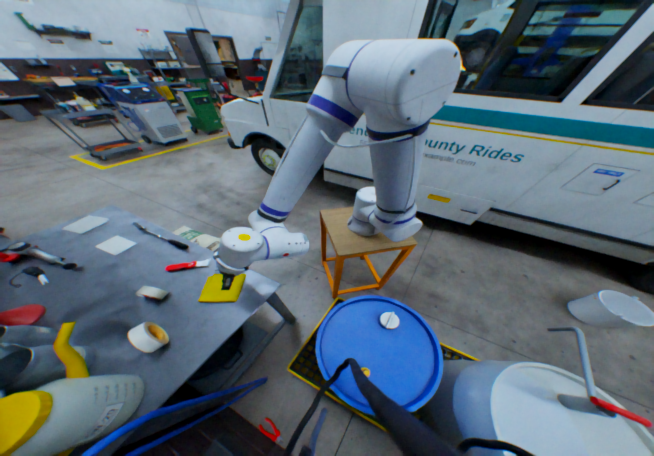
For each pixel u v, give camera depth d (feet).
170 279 2.760
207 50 5.370
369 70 1.085
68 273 2.778
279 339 4.623
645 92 3.463
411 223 2.525
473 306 5.399
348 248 3.229
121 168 10.654
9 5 14.345
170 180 9.882
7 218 7.408
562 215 5.080
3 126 15.057
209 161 11.667
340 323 2.707
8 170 10.090
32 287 2.604
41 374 1.662
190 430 2.582
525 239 7.493
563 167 4.316
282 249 1.910
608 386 4.158
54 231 3.378
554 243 7.381
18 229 7.001
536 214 5.344
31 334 1.983
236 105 7.818
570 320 5.196
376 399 0.513
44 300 2.479
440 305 5.389
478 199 5.677
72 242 3.207
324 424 3.593
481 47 18.581
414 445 0.273
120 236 3.342
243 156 12.369
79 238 3.277
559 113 3.719
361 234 3.450
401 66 0.943
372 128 1.370
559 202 4.879
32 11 15.104
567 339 4.837
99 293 2.572
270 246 1.836
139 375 1.951
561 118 3.756
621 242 4.937
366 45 1.133
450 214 6.495
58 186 9.141
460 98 4.167
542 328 5.016
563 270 6.437
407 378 2.271
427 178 5.908
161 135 12.513
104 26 18.006
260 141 8.805
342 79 1.274
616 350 4.687
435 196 6.212
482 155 4.809
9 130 14.450
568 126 3.798
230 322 2.355
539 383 2.277
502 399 2.159
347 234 3.477
